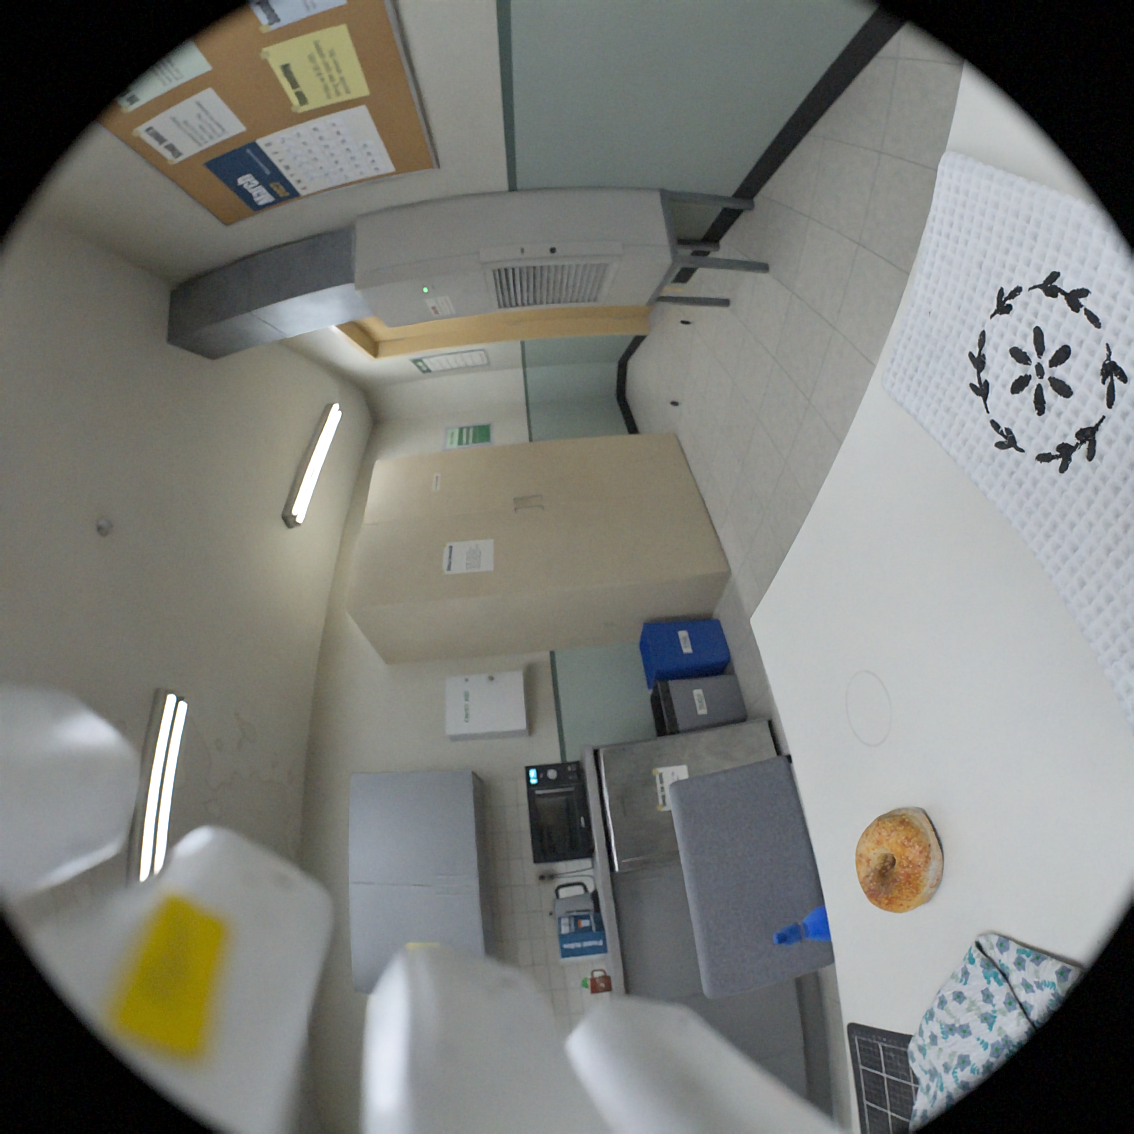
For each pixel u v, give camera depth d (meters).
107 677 1.116
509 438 4.170
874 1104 0.195
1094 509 0.124
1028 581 0.182
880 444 0.308
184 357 1.564
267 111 0.687
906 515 0.290
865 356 1.115
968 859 0.208
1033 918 0.137
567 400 4.513
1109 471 0.111
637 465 2.916
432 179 1.255
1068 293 0.106
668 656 2.523
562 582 2.407
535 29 0.622
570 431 4.208
